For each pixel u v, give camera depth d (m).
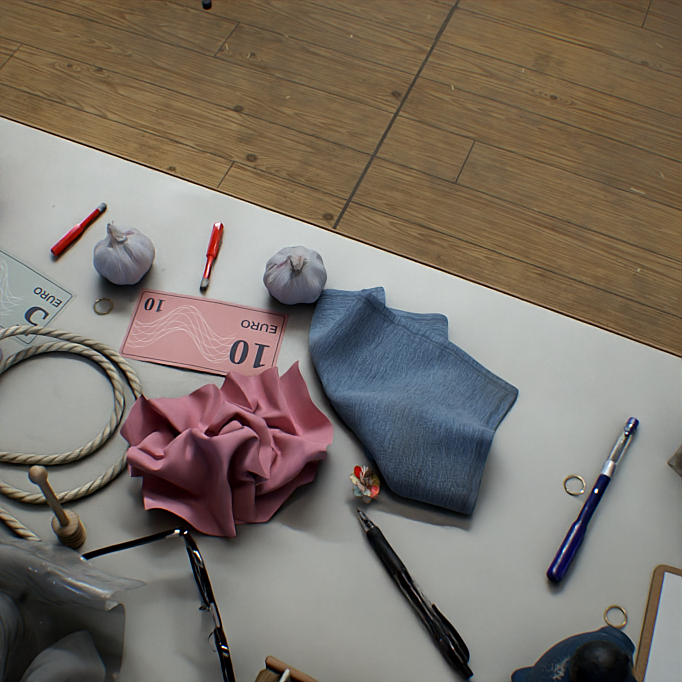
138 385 0.737
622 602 0.658
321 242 0.822
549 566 0.665
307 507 0.694
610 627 0.557
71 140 0.886
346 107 2.186
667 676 0.626
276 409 0.722
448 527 0.687
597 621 0.651
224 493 0.655
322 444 0.671
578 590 0.663
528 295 1.915
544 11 2.384
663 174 2.096
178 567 0.668
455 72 2.255
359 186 2.059
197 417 0.727
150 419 0.720
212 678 0.627
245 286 0.797
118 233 0.764
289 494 0.687
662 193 2.066
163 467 0.661
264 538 0.681
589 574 0.669
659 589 0.660
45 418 0.728
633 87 2.243
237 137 2.131
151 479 0.691
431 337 0.752
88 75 2.235
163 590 0.659
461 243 1.981
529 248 1.978
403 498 0.699
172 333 0.769
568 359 0.764
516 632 0.646
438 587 0.663
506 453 0.719
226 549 0.676
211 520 0.685
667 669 0.629
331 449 0.719
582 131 2.160
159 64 2.256
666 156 2.125
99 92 2.204
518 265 1.954
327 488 0.702
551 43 2.319
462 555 0.676
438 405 0.705
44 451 0.713
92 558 0.670
